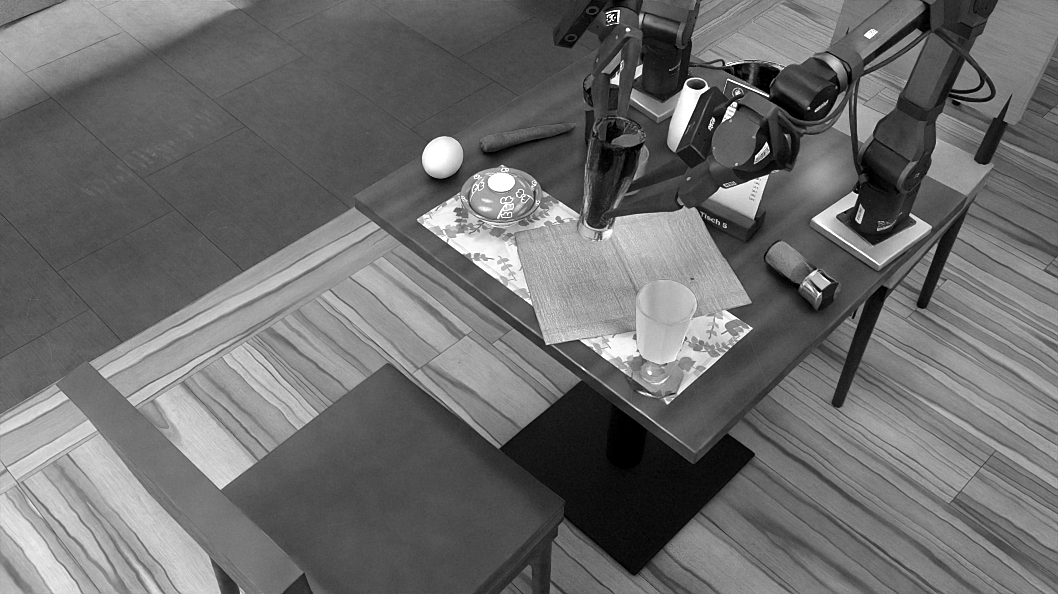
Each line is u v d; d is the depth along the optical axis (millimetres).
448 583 1500
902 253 1562
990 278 2560
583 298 1491
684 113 1658
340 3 3388
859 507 2118
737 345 1437
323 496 1597
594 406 2271
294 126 2952
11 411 2269
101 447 2206
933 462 2194
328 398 2297
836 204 1611
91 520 2088
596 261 1542
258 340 2411
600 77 1477
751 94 1175
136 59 3166
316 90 3068
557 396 2305
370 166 2835
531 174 1680
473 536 1552
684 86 1641
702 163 1284
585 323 1458
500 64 3164
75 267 2566
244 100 3032
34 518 2091
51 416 2261
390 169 2827
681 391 1381
